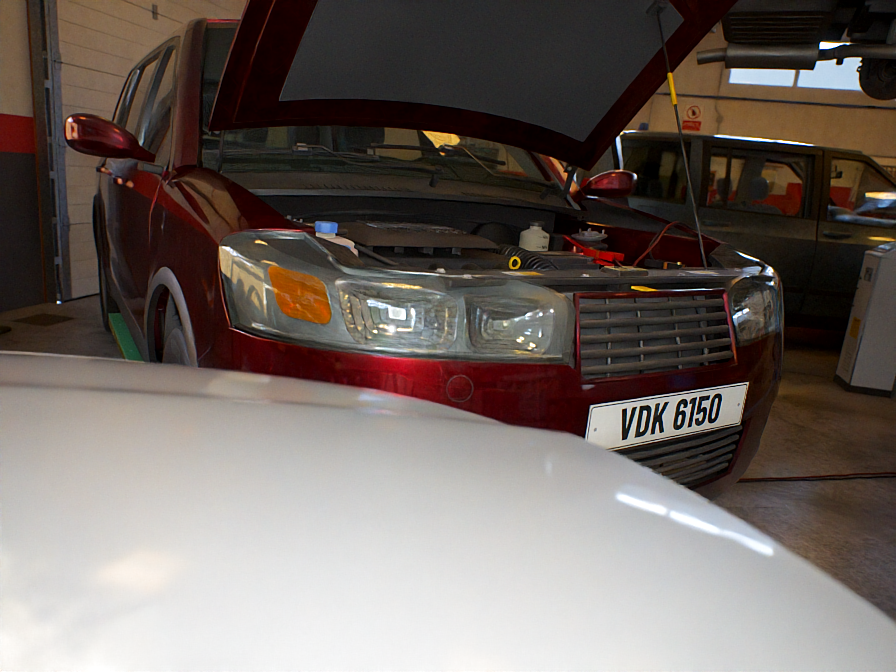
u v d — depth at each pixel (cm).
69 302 484.4
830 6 272.6
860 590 209.5
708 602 40.4
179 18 562.5
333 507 43.3
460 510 46.0
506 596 36.7
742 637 37.4
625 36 203.9
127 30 505.1
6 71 419.9
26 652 27.4
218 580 33.8
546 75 211.2
